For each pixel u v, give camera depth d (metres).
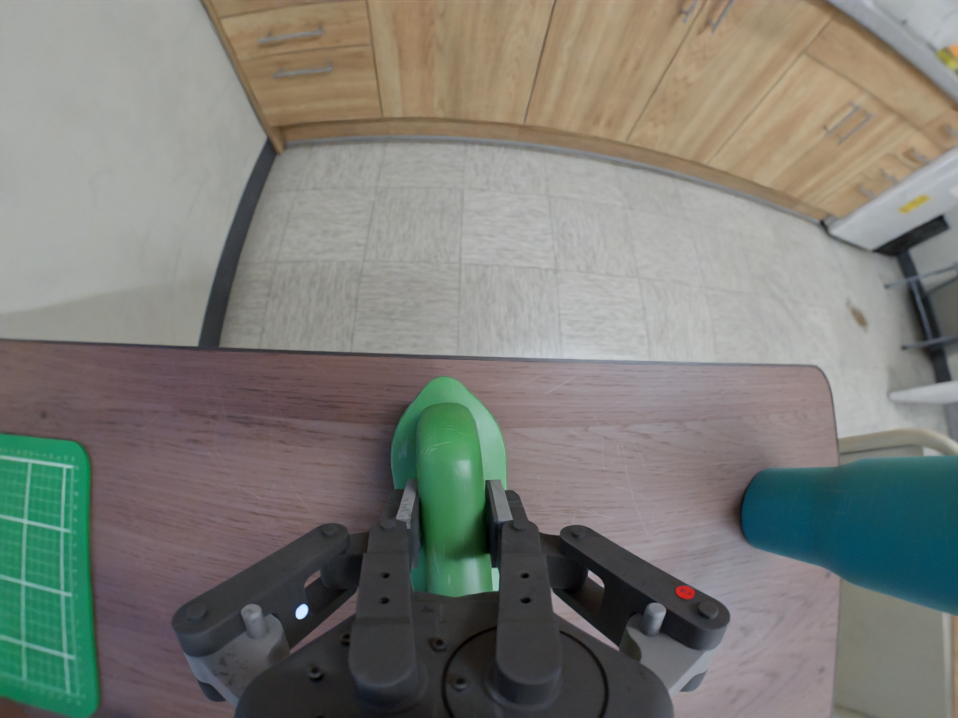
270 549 0.169
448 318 1.001
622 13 0.626
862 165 0.890
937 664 0.165
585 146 1.209
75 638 0.120
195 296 0.778
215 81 0.662
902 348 1.249
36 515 0.138
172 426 0.179
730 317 1.118
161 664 0.131
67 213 0.357
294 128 1.063
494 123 1.122
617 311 1.065
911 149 0.733
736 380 0.230
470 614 0.067
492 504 0.123
